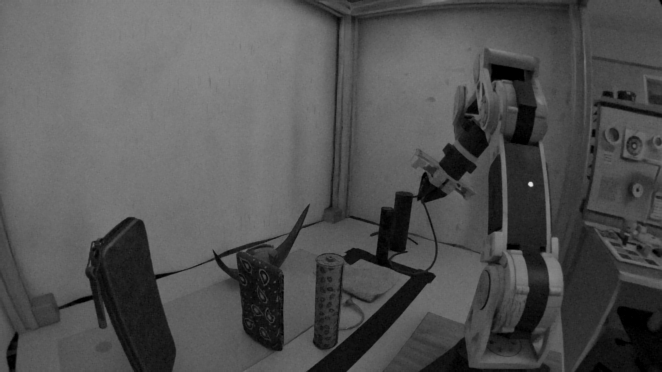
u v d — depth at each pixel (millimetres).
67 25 246
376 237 699
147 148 409
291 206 704
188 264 498
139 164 406
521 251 199
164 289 418
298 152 699
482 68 277
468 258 576
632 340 543
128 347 179
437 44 588
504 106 237
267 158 618
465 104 428
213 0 426
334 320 315
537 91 229
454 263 556
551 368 222
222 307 392
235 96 531
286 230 702
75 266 331
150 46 366
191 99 450
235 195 583
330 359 308
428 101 638
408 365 277
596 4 1149
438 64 599
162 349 237
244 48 515
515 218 220
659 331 496
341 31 699
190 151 470
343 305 423
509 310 175
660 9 788
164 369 227
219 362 282
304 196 748
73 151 307
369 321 383
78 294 335
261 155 607
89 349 242
